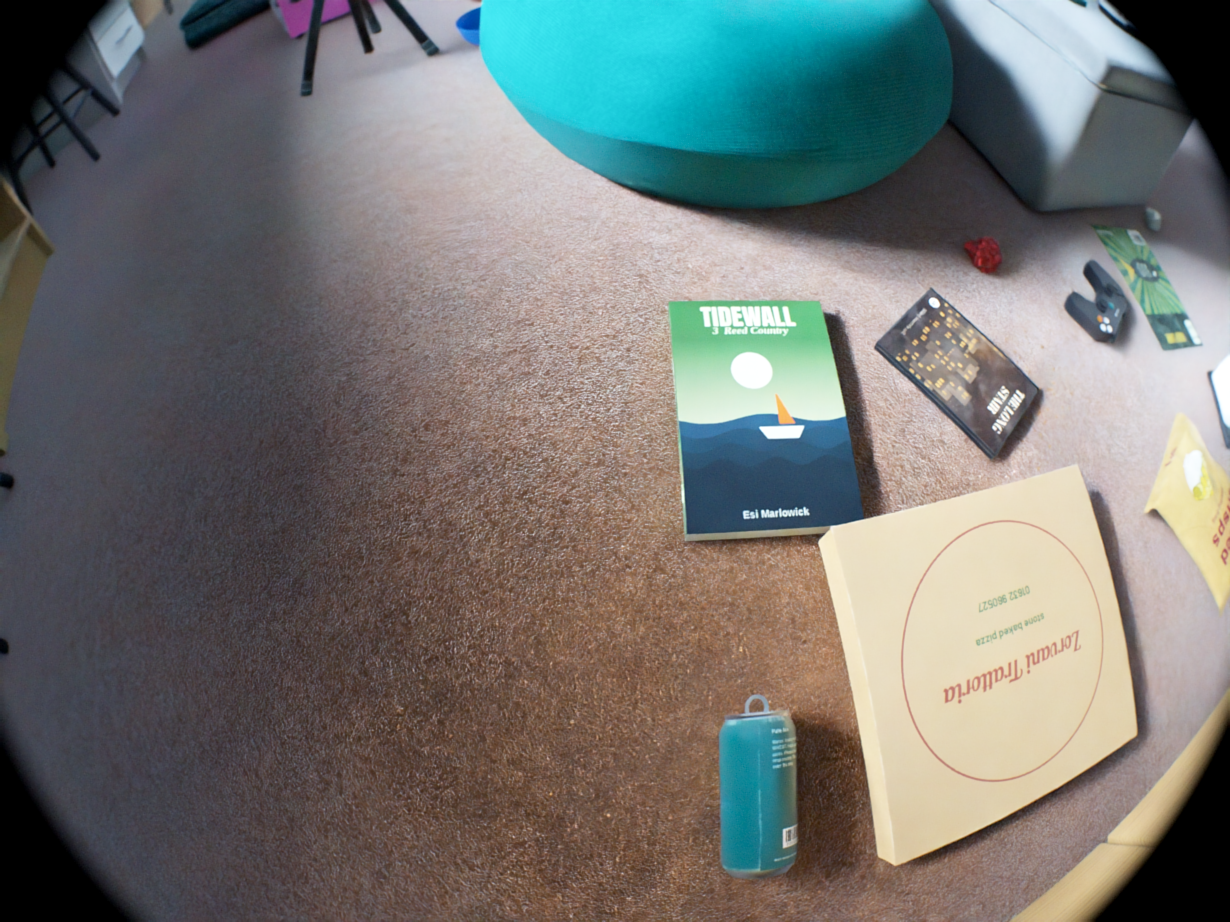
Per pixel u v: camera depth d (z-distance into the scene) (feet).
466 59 3.168
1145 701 1.490
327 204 2.653
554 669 1.758
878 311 2.231
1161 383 2.055
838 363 2.139
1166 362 2.104
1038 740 1.402
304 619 1.836
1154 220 2.424
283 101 3.213
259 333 2.342
